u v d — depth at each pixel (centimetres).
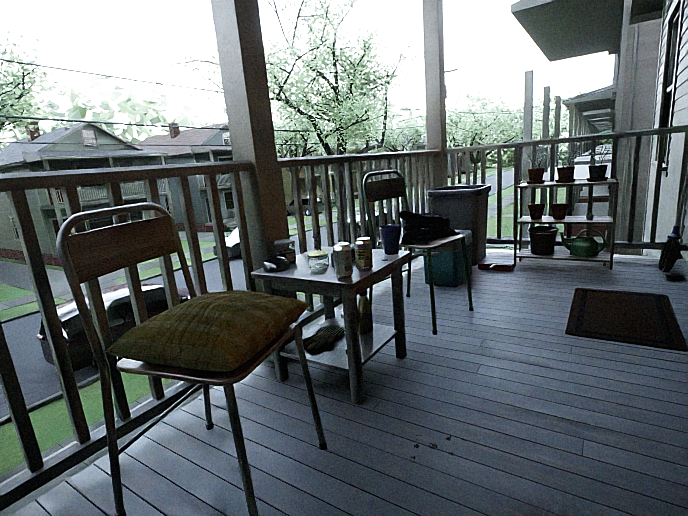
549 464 114.6
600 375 155.8
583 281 262.6
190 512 109.1
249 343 90.3
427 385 159.5
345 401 153.7
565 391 147.7
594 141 294.9
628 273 270.3
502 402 144.5
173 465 127.6
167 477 122.7
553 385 152.0
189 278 128.5
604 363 163.9
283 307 107.1
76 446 119.9
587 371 159.3
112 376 127.4
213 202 156.6
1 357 103.3
